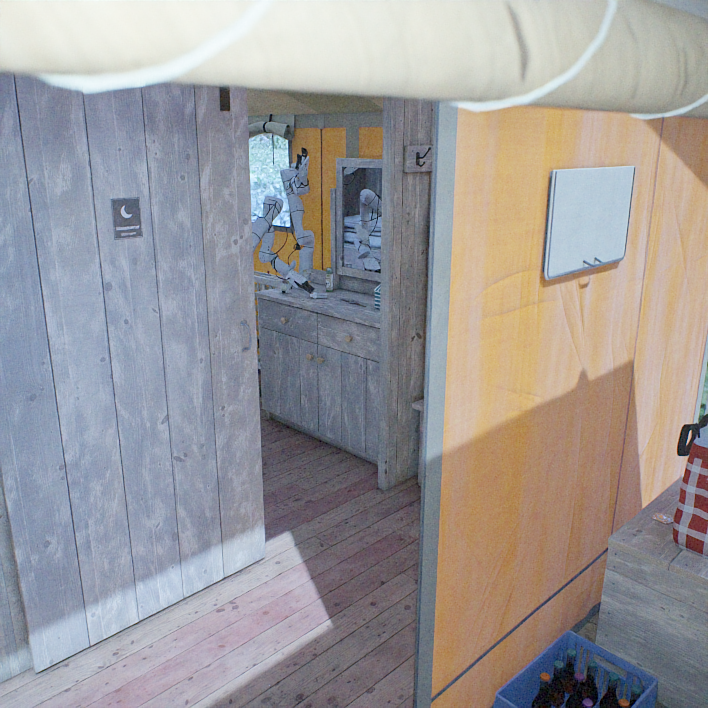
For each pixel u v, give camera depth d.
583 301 2.052
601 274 2.102
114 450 2.398
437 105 1.403
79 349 2.230
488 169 1.579
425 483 1.662
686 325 2.745
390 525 3.316
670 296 2.550
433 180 1.446
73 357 2.222
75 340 2.214
